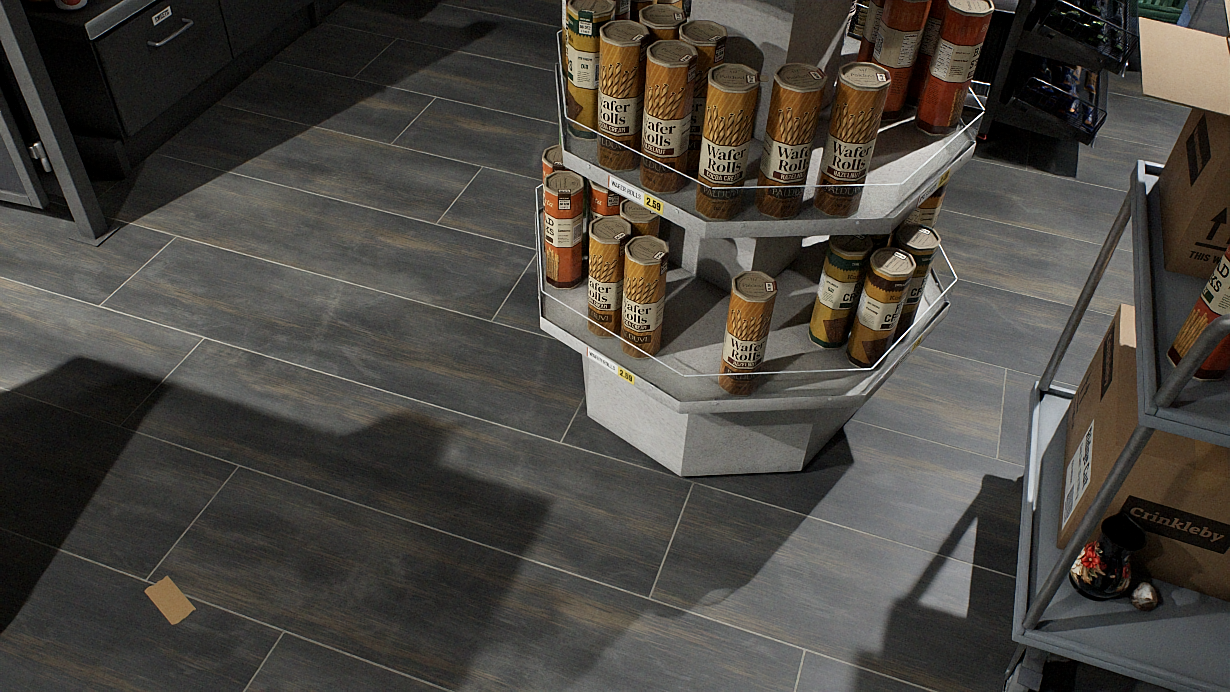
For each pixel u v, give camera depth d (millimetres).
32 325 2420
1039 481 1922
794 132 1521
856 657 1863
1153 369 1351
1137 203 1644
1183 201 1528
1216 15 3892
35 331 2406
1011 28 2813
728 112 1490
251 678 1792
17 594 1895
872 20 1834
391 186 2884
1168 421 1305
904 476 2179
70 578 1924
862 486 2155
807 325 2003
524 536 2031
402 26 3589
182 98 2976
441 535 2026
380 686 1789
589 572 1975
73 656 1809
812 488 2146
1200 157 1502
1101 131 3241
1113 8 3004
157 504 2056
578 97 1728
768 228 1629
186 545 1987
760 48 1698
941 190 1985
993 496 2148
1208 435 1298
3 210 2739
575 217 1938
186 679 1785
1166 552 1721
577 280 2055
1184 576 1741
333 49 3450
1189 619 1715
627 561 1997
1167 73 1426
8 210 2740
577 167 1746
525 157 3015
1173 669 1646
